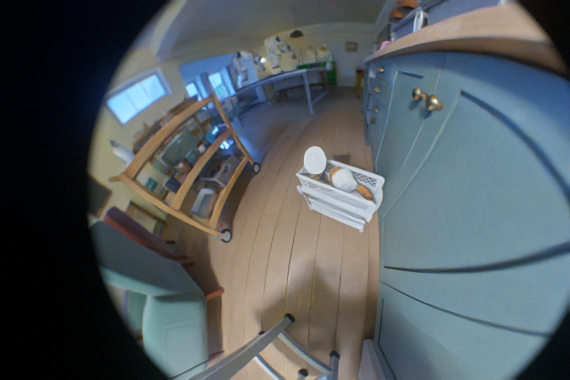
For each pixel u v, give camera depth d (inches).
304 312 17.42
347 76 127.68
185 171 12.52
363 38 76.63
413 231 10.83
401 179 14.46
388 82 15.96
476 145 3.69
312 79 82.85
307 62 110.57
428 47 3.59
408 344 4.05
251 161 35.21
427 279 6.32
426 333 3.40
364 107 55.66
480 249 2.99
